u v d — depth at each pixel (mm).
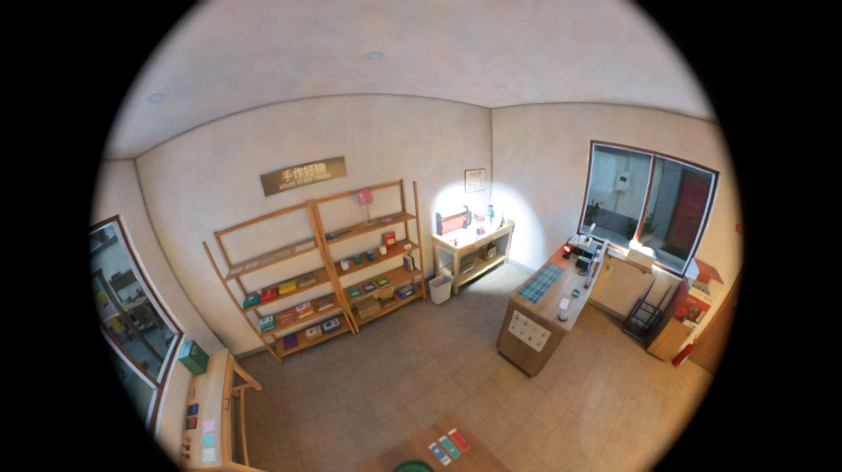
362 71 1187
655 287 1325
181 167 950
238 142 1255
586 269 1717
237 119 1159
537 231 2898
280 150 1536
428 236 2999
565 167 2152
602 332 1785
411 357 2068
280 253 1742
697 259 763
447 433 806
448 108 2384
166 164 822
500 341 1873
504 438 1101
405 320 2612
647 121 960
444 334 2336
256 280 1784
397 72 1307
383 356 2096
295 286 1821
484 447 691
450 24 641
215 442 460
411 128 2225
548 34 560
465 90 1883
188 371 830
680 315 834
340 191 2051
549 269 1845
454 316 2597
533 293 1570
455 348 2124
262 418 1196
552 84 1297
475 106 2613
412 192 2574
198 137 972
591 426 887
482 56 1004
